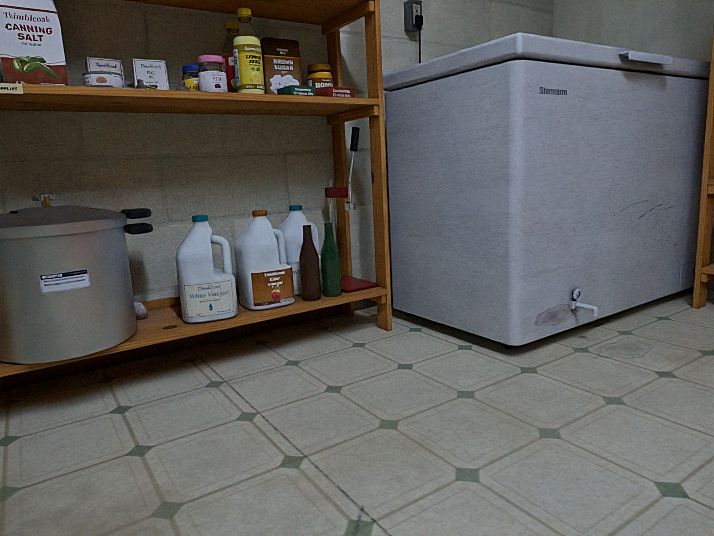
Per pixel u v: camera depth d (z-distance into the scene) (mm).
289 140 1726
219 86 1338
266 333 1741
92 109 1347
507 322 1389
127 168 1462
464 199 1458
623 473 870
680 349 1410
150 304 1535
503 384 1244
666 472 867
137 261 1508
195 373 1415
